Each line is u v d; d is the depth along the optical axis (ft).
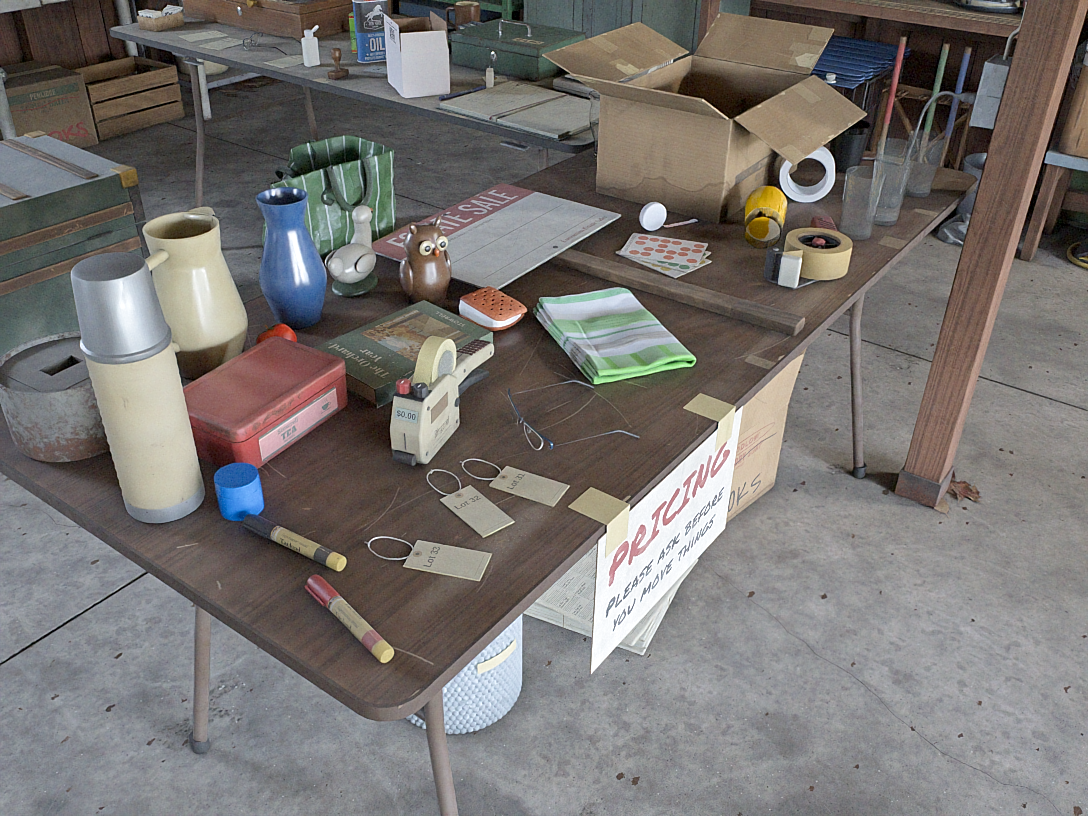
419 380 3.970
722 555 7.255
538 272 5.573
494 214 6.077
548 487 3.909
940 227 12.359
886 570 7.153
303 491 3.868
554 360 4.754
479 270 5.404
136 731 5.848
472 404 4.415
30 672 6.208
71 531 7.339
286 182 10.650
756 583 7.013
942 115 13.804
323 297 4.956
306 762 5.691
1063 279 11.341
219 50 9.636
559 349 4.844
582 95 8.491
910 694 6.196
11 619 6.583
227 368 4.199
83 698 6.045
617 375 4.590
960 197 6.709
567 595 6.663
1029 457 8.371
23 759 5.671
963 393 7.217
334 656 3.160
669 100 5.769
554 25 14.767
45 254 8.599
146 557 3.531
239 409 3.937
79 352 4.121
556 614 6.576
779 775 5.679
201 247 4.231
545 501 3.835
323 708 6.016
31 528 7.359
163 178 13.491
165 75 15.219
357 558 3.549
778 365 4.770
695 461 4.267
